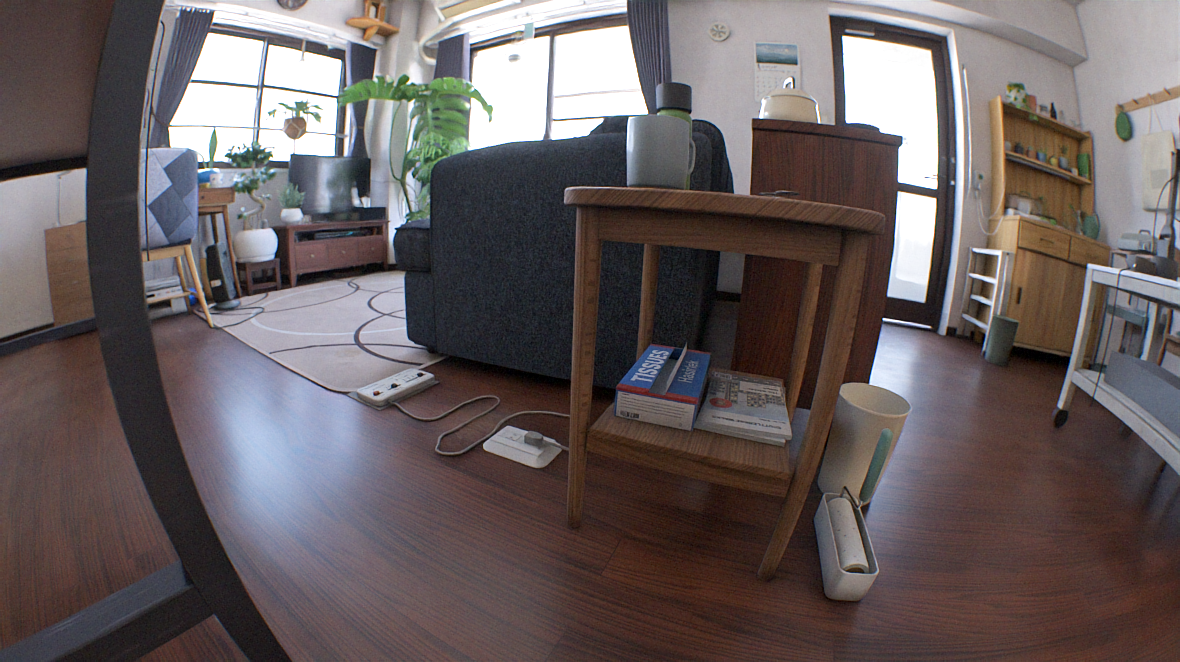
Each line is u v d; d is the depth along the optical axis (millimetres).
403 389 1010
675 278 908
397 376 1086
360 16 2570
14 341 446
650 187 484
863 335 710
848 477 597
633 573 504
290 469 651
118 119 117
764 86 2135
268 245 2186
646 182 481
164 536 387
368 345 1371
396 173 3177
